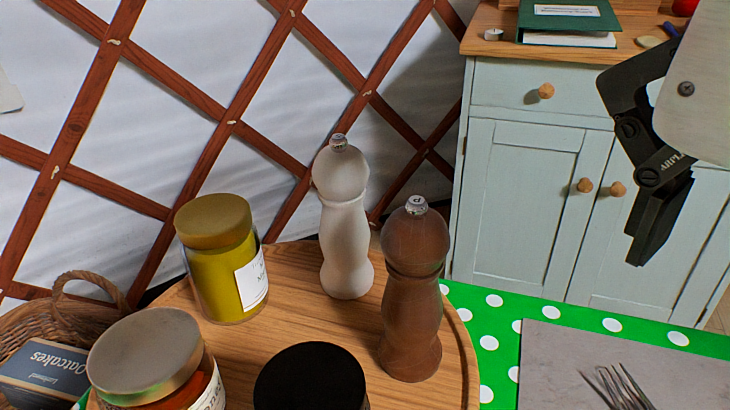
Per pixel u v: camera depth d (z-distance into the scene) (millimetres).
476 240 1341
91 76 1081
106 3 1077
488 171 1216
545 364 445
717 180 1068
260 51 1260
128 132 1232
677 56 172
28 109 1092
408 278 332
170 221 1359
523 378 434
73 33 1075
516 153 1167
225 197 424
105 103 1174
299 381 284
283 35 1258
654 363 445
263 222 1587
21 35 1026
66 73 1103
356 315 449
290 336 431
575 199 1183
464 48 1034
